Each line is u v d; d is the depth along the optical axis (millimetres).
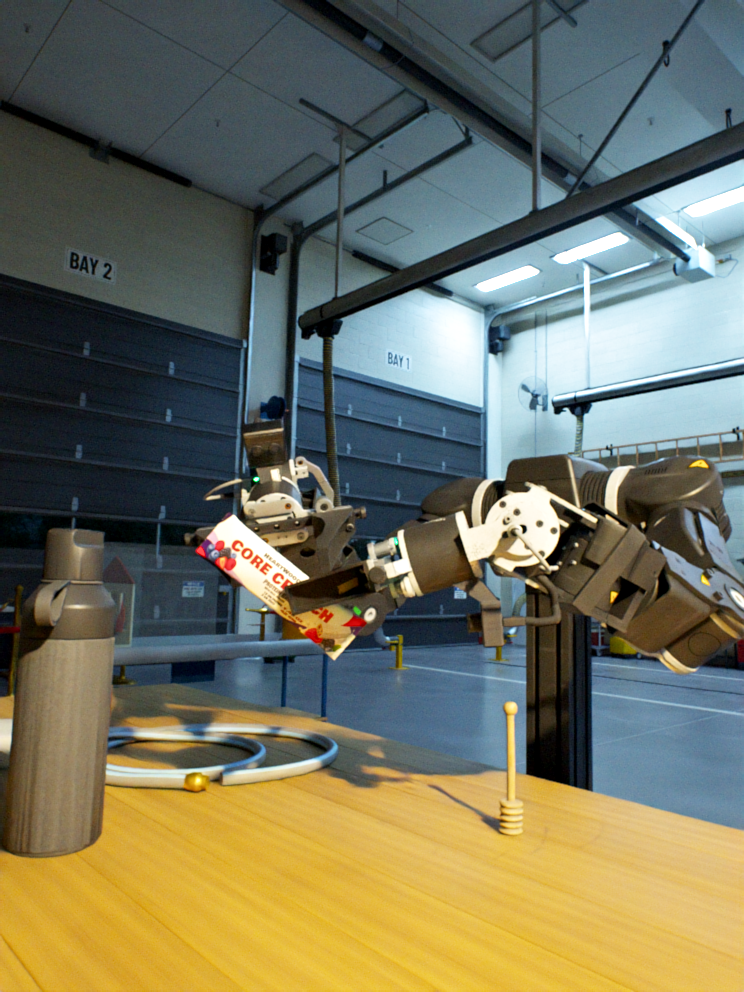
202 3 6731
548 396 13187
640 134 8504
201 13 6851
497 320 14086
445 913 471
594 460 12351
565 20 6768
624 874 543
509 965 409
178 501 9231
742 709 6621
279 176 9571
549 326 13324
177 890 495
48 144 8512
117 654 3649
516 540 552
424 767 843
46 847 544
